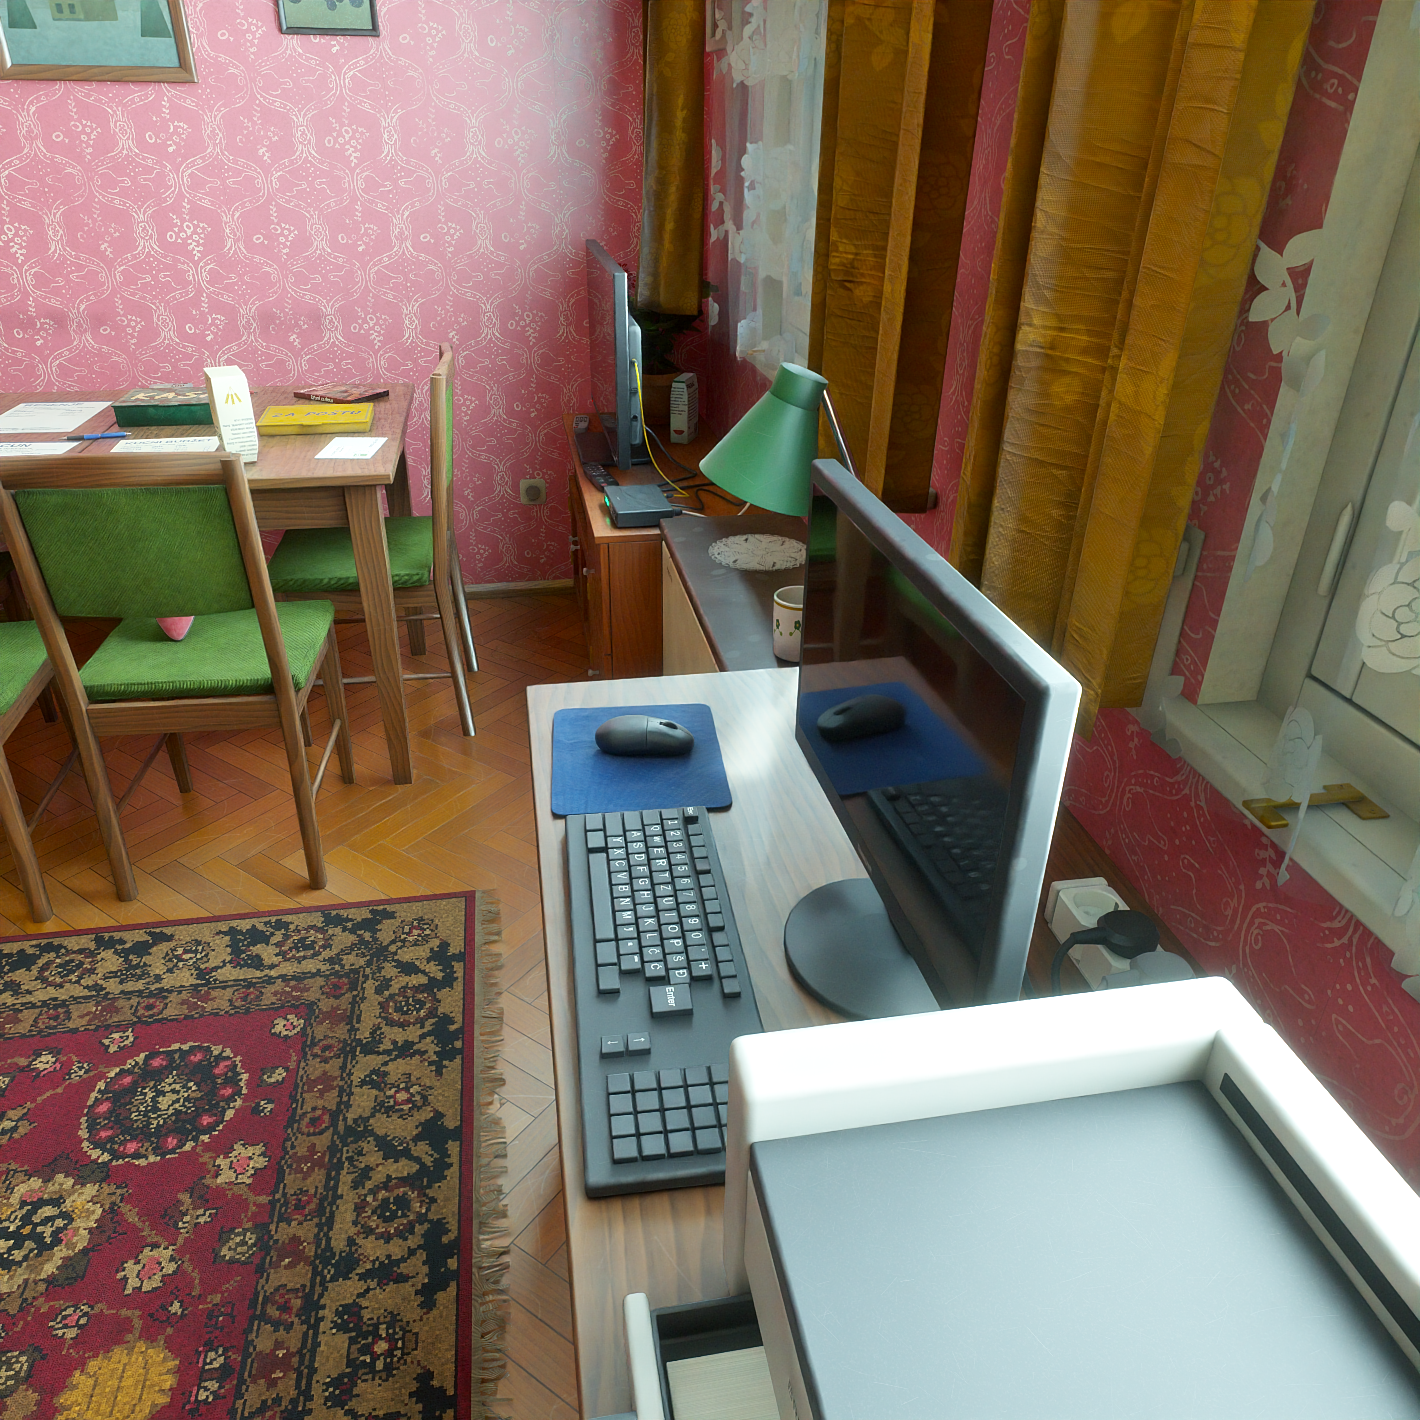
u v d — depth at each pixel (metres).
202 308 3.001
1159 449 0.796
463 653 3.182
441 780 2.574
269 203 2.909
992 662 0.628
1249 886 0.961
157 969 1.982
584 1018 0.848
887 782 0.821
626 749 1.201
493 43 2.825
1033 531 0.887
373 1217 1.542
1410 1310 0.471
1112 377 0.786
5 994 1.921
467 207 2.997
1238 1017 0.603
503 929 2.105
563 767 1.199
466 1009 1.902
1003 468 0.872
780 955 0.940
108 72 2.694
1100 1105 0.592
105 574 1.846
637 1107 0.765
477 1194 1.576
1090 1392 0.458
